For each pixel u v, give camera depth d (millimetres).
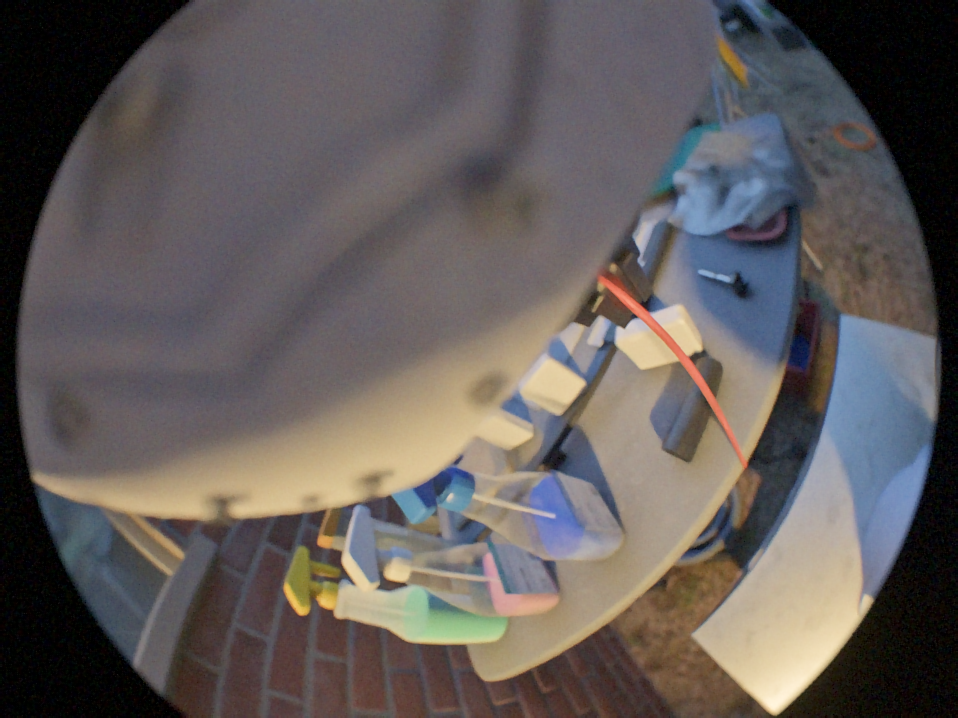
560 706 220
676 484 208
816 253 375
